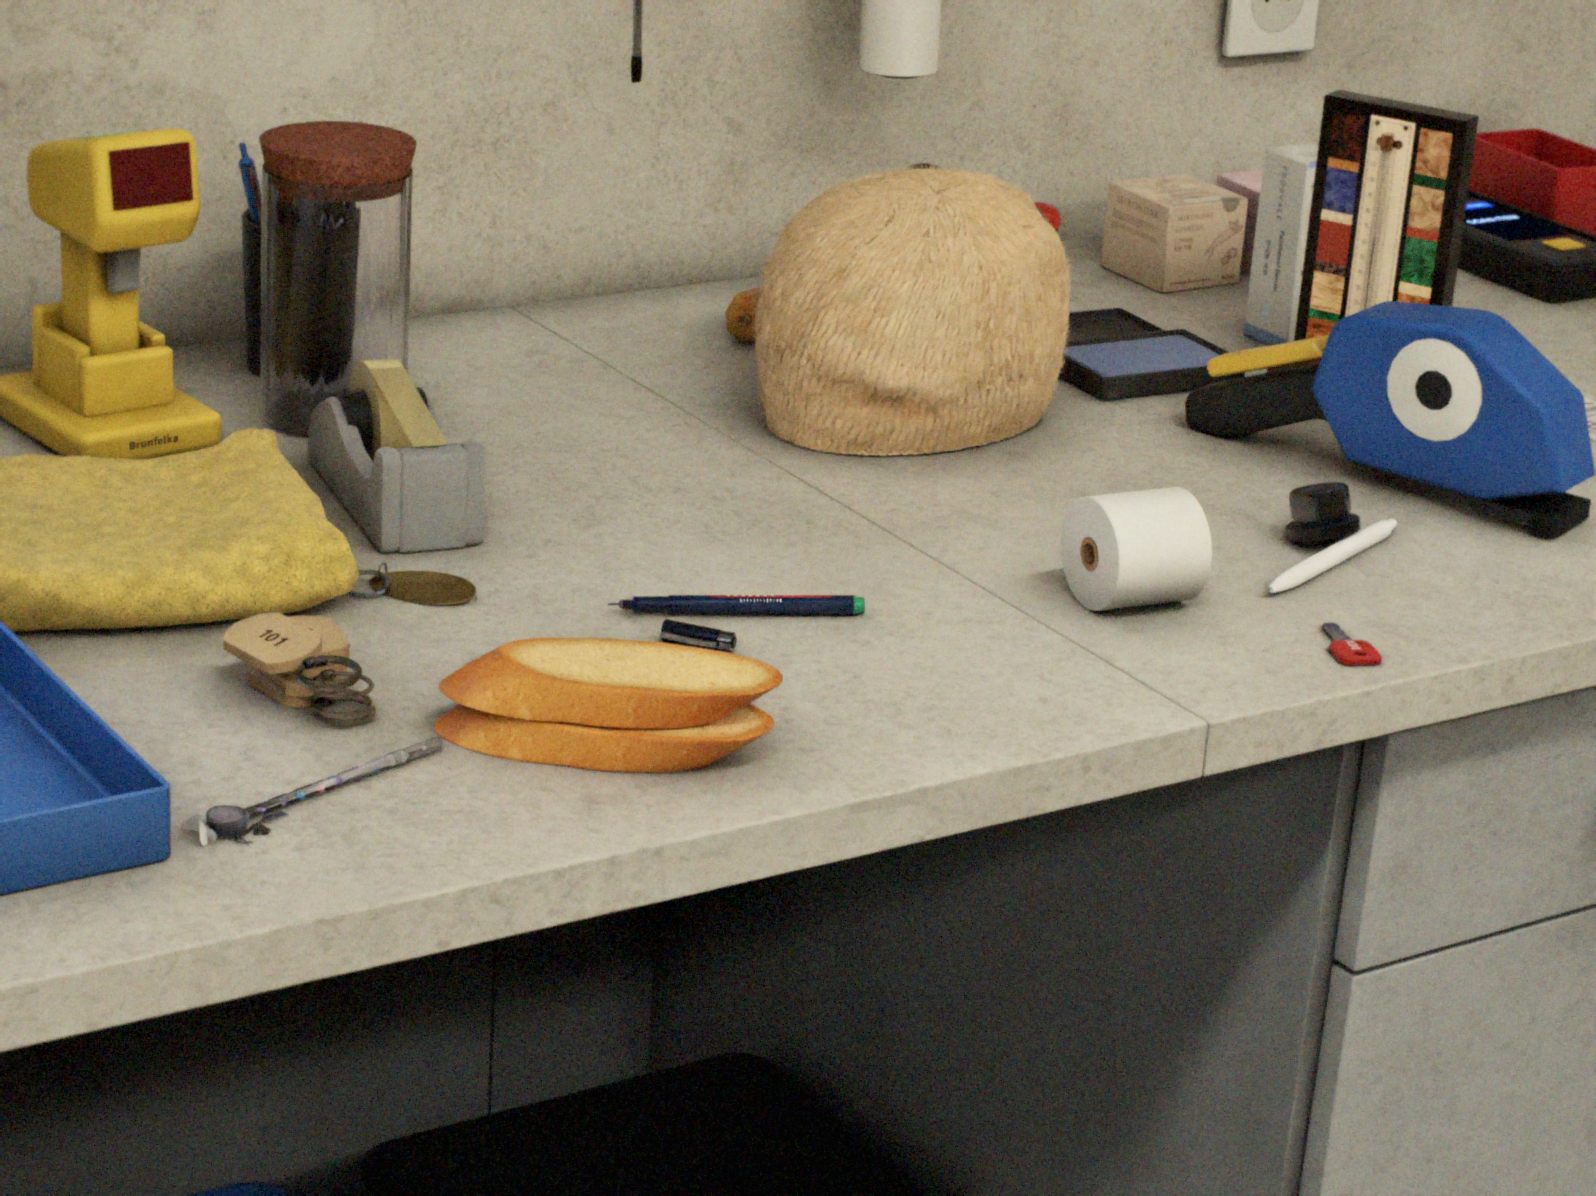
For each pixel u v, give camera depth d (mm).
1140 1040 1898
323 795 1451
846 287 1887
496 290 2136
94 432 1803
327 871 1383
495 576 1703
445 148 2078
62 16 1910
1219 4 2381
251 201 1936
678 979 2362
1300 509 1812
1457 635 1714
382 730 1518
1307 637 1697
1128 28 2343
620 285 2186
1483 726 1731
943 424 1907
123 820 1362
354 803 1445
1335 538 1805
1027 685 1616
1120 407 2028
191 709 1526
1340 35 2455
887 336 1877
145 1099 2192
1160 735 1573
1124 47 2347
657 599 1663
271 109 2003
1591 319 2277
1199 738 1588
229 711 1526
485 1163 2132
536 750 1493
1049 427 1983
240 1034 2215
